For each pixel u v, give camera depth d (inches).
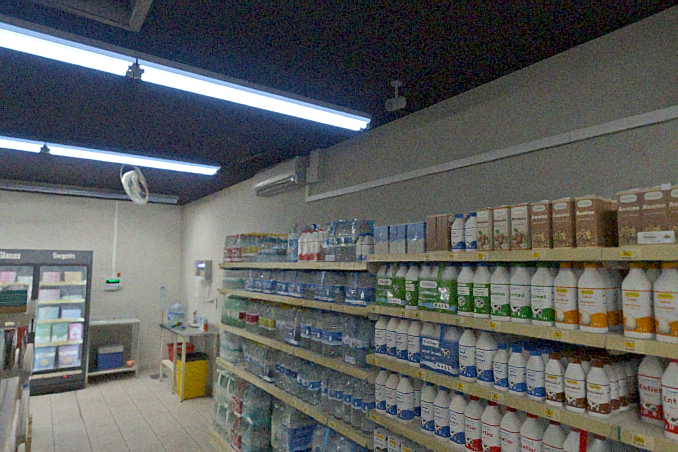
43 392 242.97
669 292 54.36
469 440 77.36
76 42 82.69
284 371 136.99
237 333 165.43
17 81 104.77
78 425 196.54
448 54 88.76
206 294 264.06
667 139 72.28
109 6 77.38
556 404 65.25
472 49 86.71
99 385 260.68
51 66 96.54
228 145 157.74
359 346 105.41
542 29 79.49
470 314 79.63
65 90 109.70
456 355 81.39
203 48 87.42
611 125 78.34
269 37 82.89
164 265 312.13
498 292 74.10
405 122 125.07
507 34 81.21
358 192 141.91
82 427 194.15
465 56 89.61
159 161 170.55
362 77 99.79
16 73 100.38
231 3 72.38
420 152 119.34
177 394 243.05
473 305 78.45
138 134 145.74
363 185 137.94
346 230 113.00
